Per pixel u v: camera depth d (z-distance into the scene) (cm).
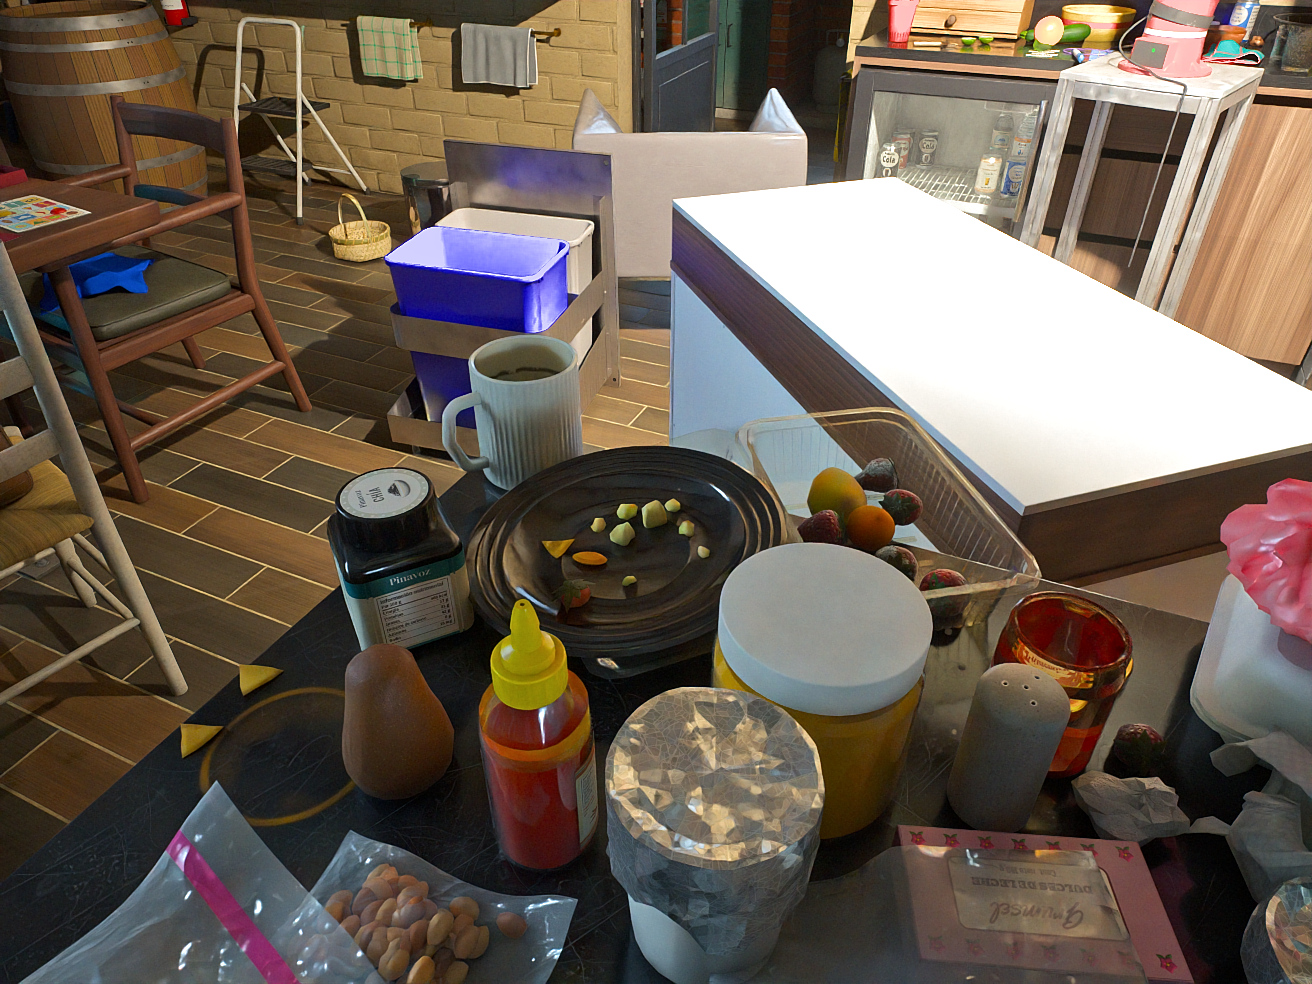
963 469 92.3
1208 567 100.5
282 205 436.0
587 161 243.4
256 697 57.5
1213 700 52.2
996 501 88.1
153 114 243.4
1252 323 263.1
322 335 315.0
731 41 559.7
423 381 247.4
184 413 236.3
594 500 70.7
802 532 68.8
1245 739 50.3
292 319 326.1
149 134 247.9
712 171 263.0
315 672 59.3
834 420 117.5
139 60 380.7
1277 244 250.2
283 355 257.6
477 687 58.2
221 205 227.4
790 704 43.2
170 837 49.2
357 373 291.4
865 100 271.6
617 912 45.7
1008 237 145.3
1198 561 99.1
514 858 47.3
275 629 193.5
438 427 242.1
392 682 47.3
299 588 204.5
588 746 44.7
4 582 206.1
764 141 259.1
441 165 378.0
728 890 35.8
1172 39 210.6
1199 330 270.1
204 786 51.9
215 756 53.7
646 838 35.9
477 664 59.9
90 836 49.2
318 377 289.0
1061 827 49.8
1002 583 66.7
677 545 65.3
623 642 56.0
